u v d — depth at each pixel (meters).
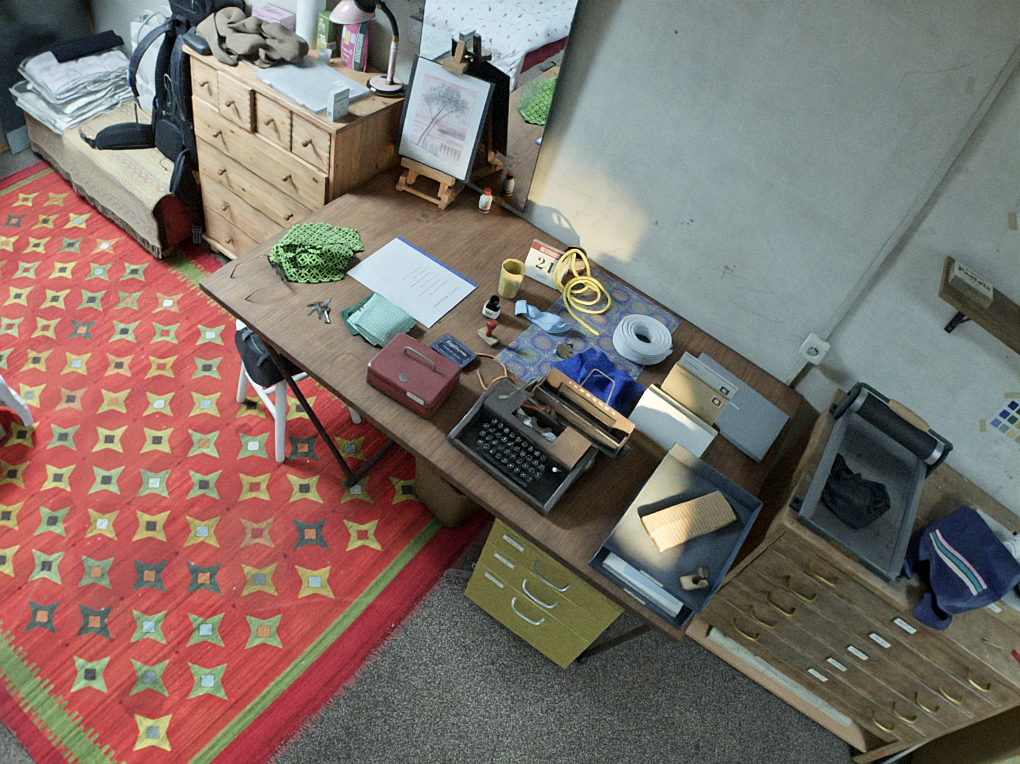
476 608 2.226
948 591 1.560
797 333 2.001
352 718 1.920
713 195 1.910
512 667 2.122
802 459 1.943
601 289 2.207
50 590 1.920
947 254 1.589
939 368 1.773
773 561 1.774
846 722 2.048
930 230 1.584
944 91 1.374
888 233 1.661
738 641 2.089
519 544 1.763
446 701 2.012
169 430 2.385
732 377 2.048
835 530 1.625
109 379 2.458
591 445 1.709
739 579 1.898
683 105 1.802
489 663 2.116
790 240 1.847
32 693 1.708
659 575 1.483
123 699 1.782
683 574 1.496
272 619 2.053
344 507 2.353
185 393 2.497
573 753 1.979
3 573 1.904
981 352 1.666
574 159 2.114
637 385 1.922
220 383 2.559
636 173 2.016
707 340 2.163
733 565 1.915
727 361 2.122
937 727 1.747
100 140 2.680
